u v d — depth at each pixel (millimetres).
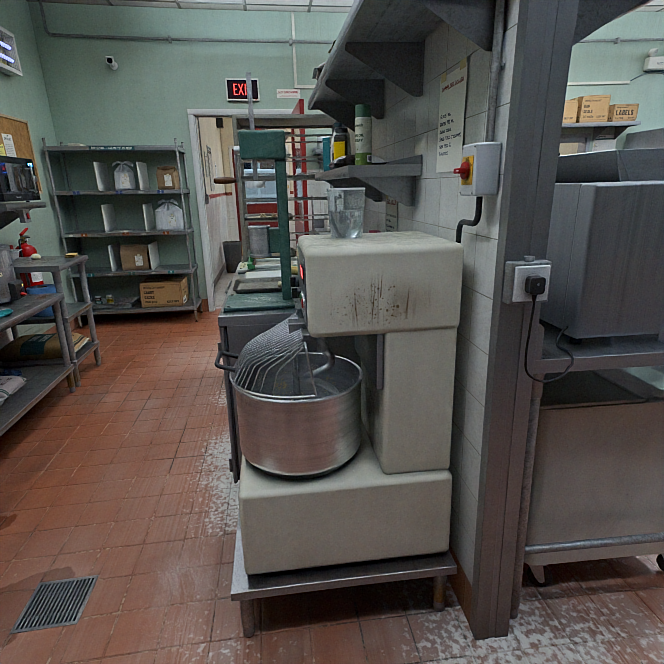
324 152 2735
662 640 1494
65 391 3386
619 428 1483
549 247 1451
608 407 1454
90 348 3654
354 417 1459
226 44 4738
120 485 2298
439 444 1441
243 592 1432
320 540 1456
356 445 1500
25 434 2808
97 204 5005
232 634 1528
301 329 1428
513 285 1133
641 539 1532
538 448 1481
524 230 1134
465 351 1420
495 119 1160
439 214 1572
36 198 3426
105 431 2813
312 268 1234
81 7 4516
